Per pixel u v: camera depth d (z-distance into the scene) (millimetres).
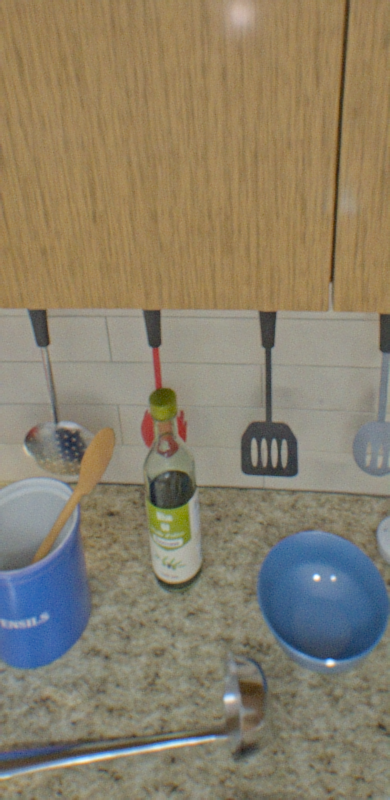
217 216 472
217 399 940
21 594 758
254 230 475
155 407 758
